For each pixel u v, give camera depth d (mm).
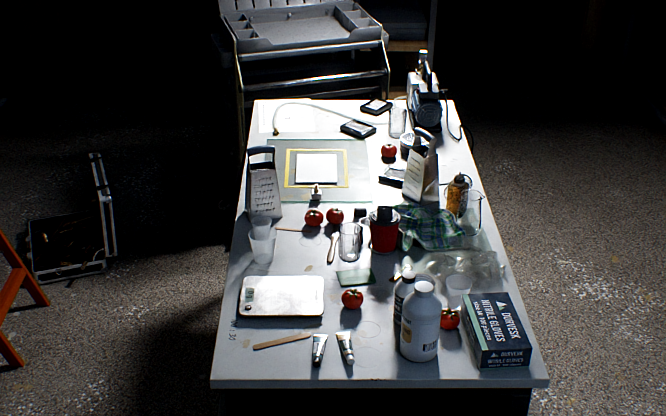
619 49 6066
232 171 3964
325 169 2731
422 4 7086
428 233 2391
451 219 2443
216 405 2974
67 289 3565
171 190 4308
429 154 2465
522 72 5754
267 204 2445
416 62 4777
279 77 3795
